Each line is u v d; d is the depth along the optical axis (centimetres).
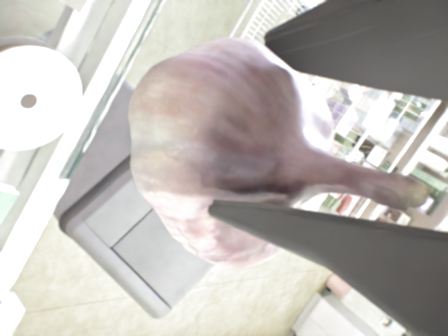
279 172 8.9
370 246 5.3
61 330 218.5
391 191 7.4
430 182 263.7
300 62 9.3
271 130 9.0
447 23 7.1
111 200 91.4
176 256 94.5
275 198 8.9
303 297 514.3
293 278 444.6
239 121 8.7
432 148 277.9
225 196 8.7
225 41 9.9
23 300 187.7
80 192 94.2
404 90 9.2
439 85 8.7
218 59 9.2
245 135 8.8
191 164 8.6
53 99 36.5
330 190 8.7
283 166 8.9
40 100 35.7
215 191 8.6
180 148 8.7
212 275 305.9
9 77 33.0
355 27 7.8
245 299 379.9
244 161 8.7
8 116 34.6
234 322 393.0
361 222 5.6
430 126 291.6
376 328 531.1
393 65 8.5
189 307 308.7
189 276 95.1
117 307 242.7
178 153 8.7
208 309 334.7
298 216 6.4
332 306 525.6
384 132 276.9
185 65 9.1
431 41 7.6
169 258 94.1
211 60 9.2
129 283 91.8
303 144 9.0
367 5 7.2
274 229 6.6
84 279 208.6
